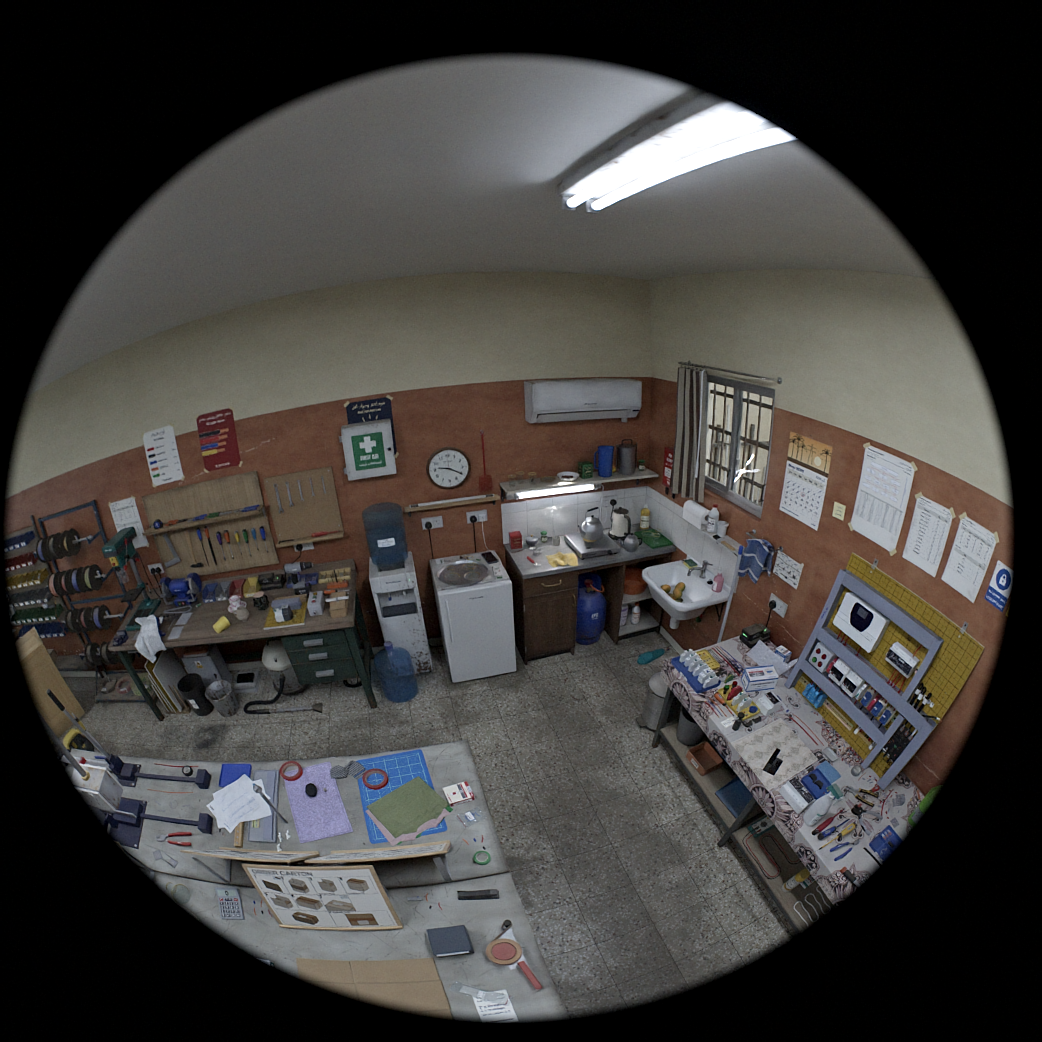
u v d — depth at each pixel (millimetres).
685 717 2443
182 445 2505
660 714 2464
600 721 2856
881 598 1440
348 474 2829
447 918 1027
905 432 1260
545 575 3111
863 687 1471
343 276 2116
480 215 1253
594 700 3047
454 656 3124
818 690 1757
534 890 1724
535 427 3149
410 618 3137
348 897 960
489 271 2588
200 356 2298
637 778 2376
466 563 3230
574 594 3240
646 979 1108
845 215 680
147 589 2806
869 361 1349
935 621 1171
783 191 686
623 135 579
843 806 1209
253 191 652
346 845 1286
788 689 1951
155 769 1423
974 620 963
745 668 2045
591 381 2918
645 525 3582
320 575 3143
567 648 3455
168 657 2812
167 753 2333
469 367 2855
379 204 999
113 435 2268
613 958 1271
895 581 1414
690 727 2245
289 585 3001
